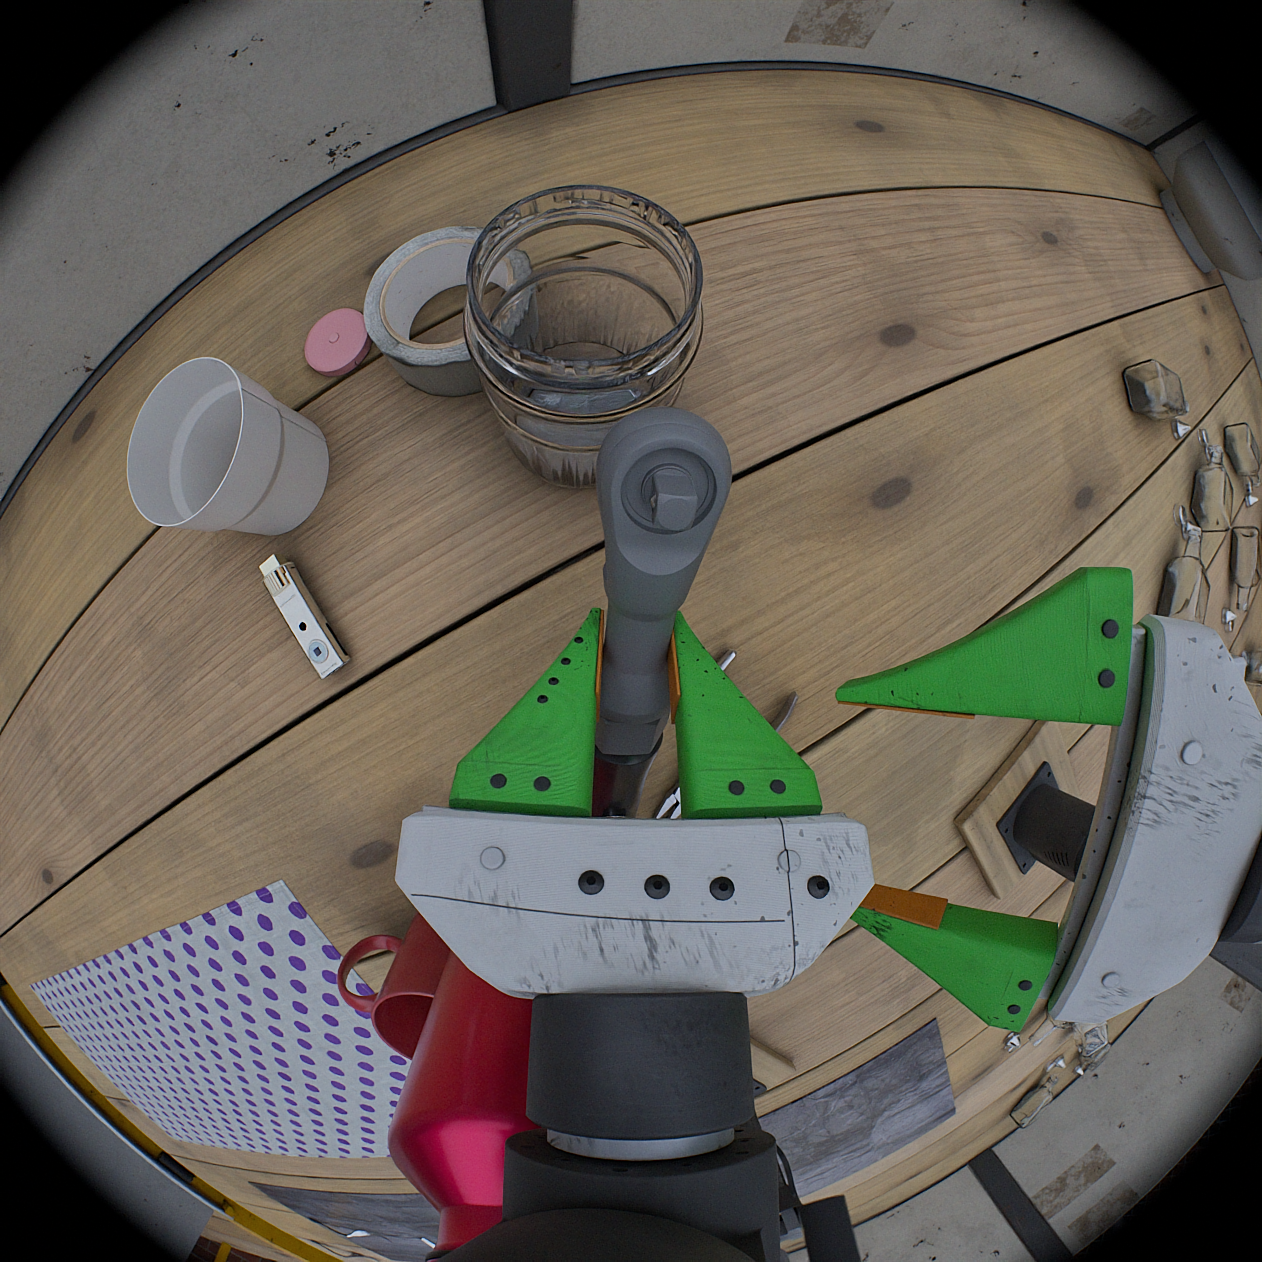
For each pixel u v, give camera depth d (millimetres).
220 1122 313
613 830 110
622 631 165
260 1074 311
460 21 146
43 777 256
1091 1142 345
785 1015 356
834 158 283
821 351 299
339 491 276
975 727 343
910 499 316
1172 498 360
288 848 294
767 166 279
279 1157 329
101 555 254
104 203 112
